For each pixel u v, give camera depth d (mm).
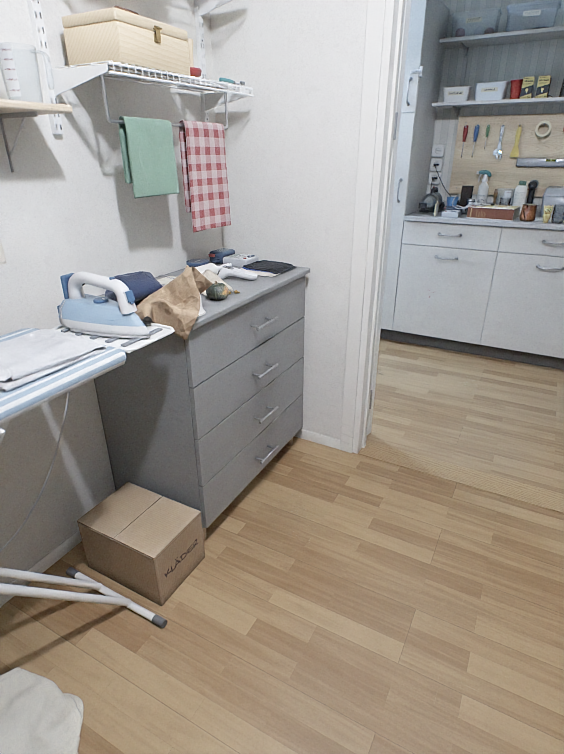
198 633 1405
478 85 2917
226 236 2113
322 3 1578
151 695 1246
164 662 1326
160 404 1517
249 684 1270
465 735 1156
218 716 1198
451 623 1429
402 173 2997
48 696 1203
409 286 3253
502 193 3247
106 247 1574
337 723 1182
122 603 1440
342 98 1662
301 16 1624
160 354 1427
